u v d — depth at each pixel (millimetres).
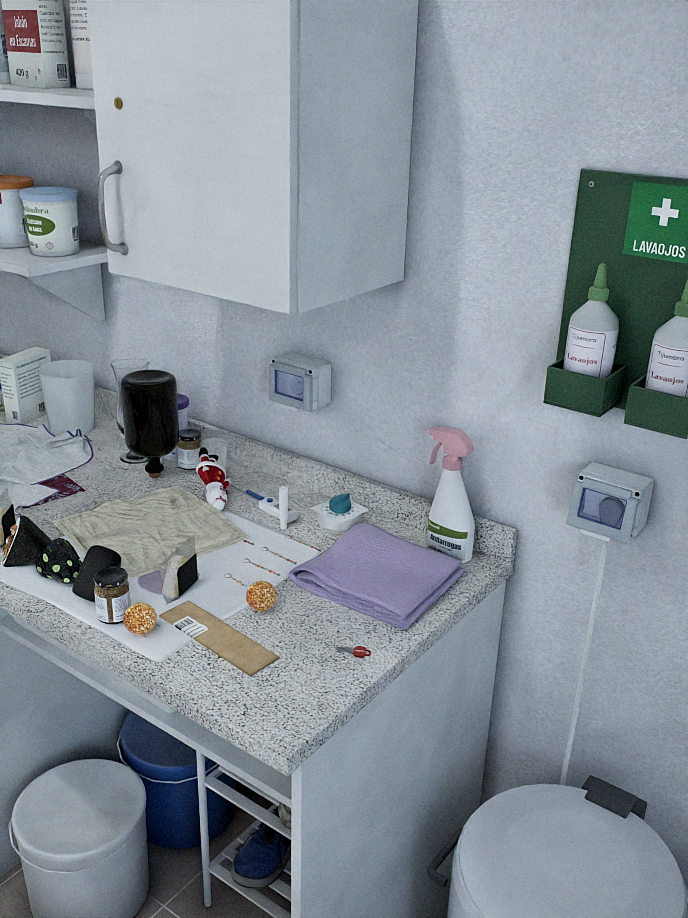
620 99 1237
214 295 1396
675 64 1183
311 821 1249
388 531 1666
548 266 1377
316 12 1190
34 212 1807
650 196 1247
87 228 1988
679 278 1259
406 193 1474
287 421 1812
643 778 1575
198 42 1257
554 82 1283
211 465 1755
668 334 1224
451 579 1494
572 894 1291
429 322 1537
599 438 1418
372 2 1276
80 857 1777
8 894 1986
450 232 1458
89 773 1974
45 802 1896
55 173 1993
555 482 1490
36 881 1832
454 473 1524
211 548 1590
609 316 1285
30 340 2255
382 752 1378
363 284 1445
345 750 1275
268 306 1336
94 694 2112
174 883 2023
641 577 1452
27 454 1889
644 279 1288
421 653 1372
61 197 1801
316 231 1312
